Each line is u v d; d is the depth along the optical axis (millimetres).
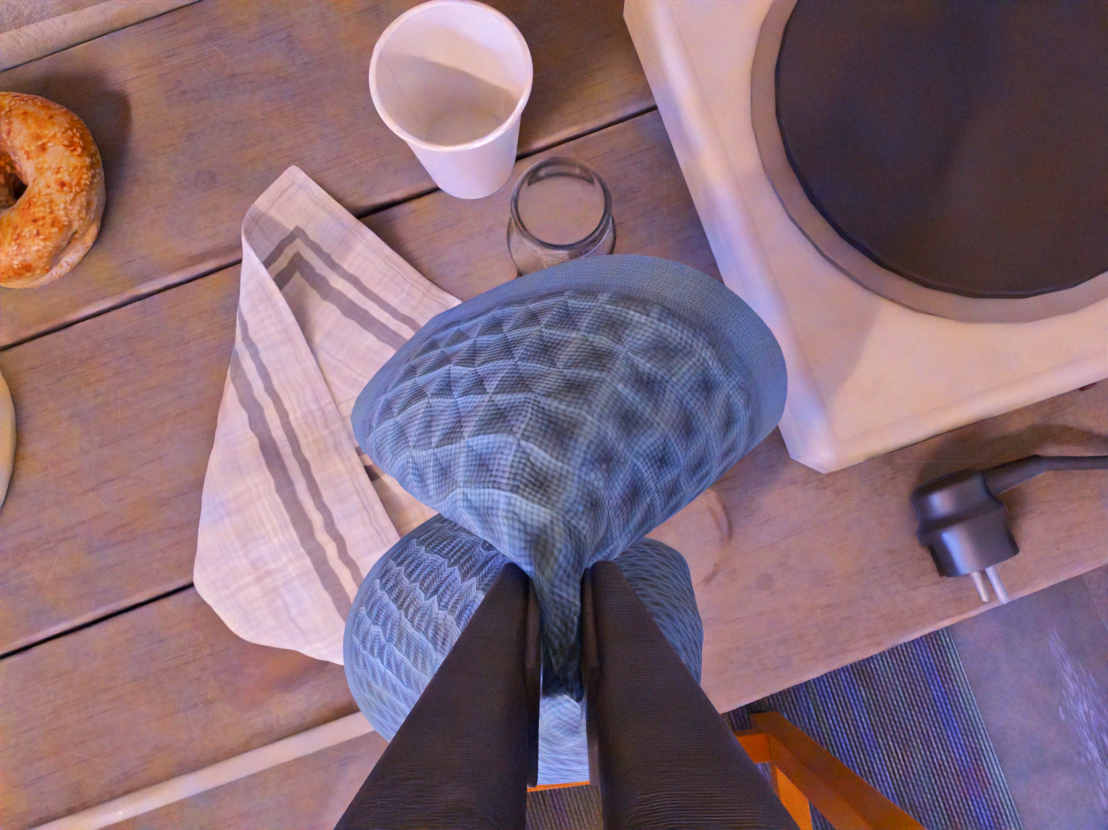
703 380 134
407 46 422
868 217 405
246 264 464
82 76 501
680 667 92
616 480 121
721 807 70
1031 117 411
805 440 413
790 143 410
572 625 108
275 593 439
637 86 493
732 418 141
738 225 423
